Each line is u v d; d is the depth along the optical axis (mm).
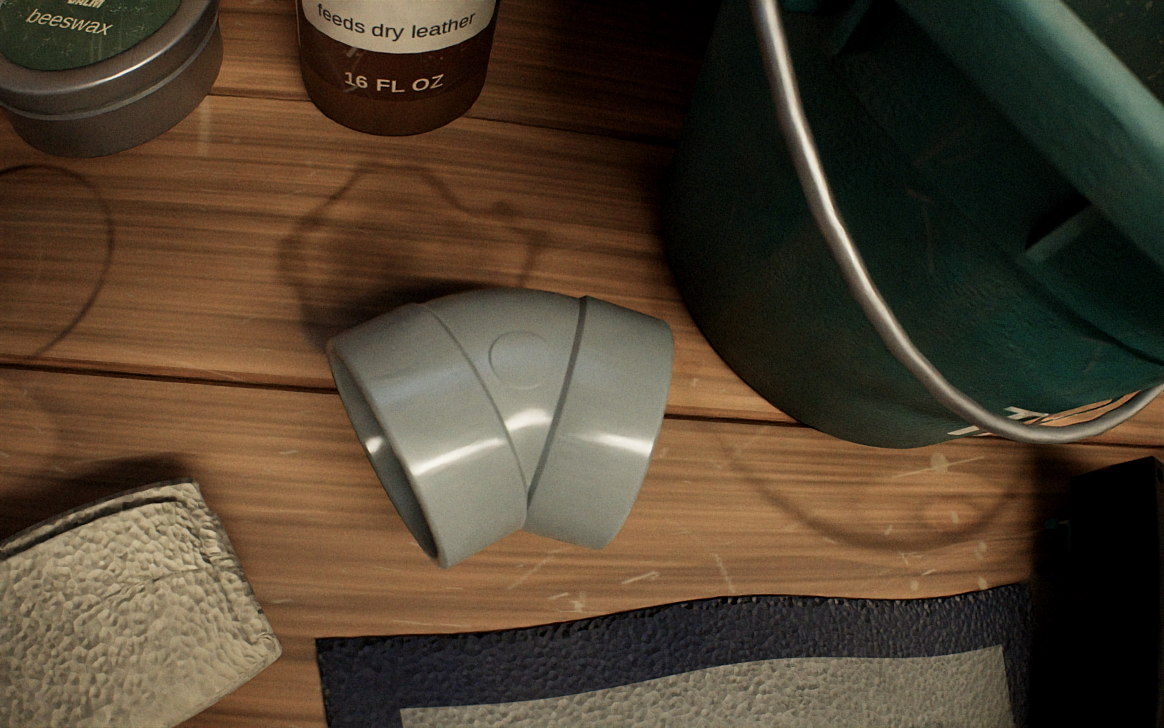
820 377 232
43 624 147
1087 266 128
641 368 182
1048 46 94
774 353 239
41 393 203
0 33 199
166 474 207
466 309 183
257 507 211
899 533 265
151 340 220
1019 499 287
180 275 230
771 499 257
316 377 231
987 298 157
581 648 220
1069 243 127
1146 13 231
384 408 161
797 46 158
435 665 207
